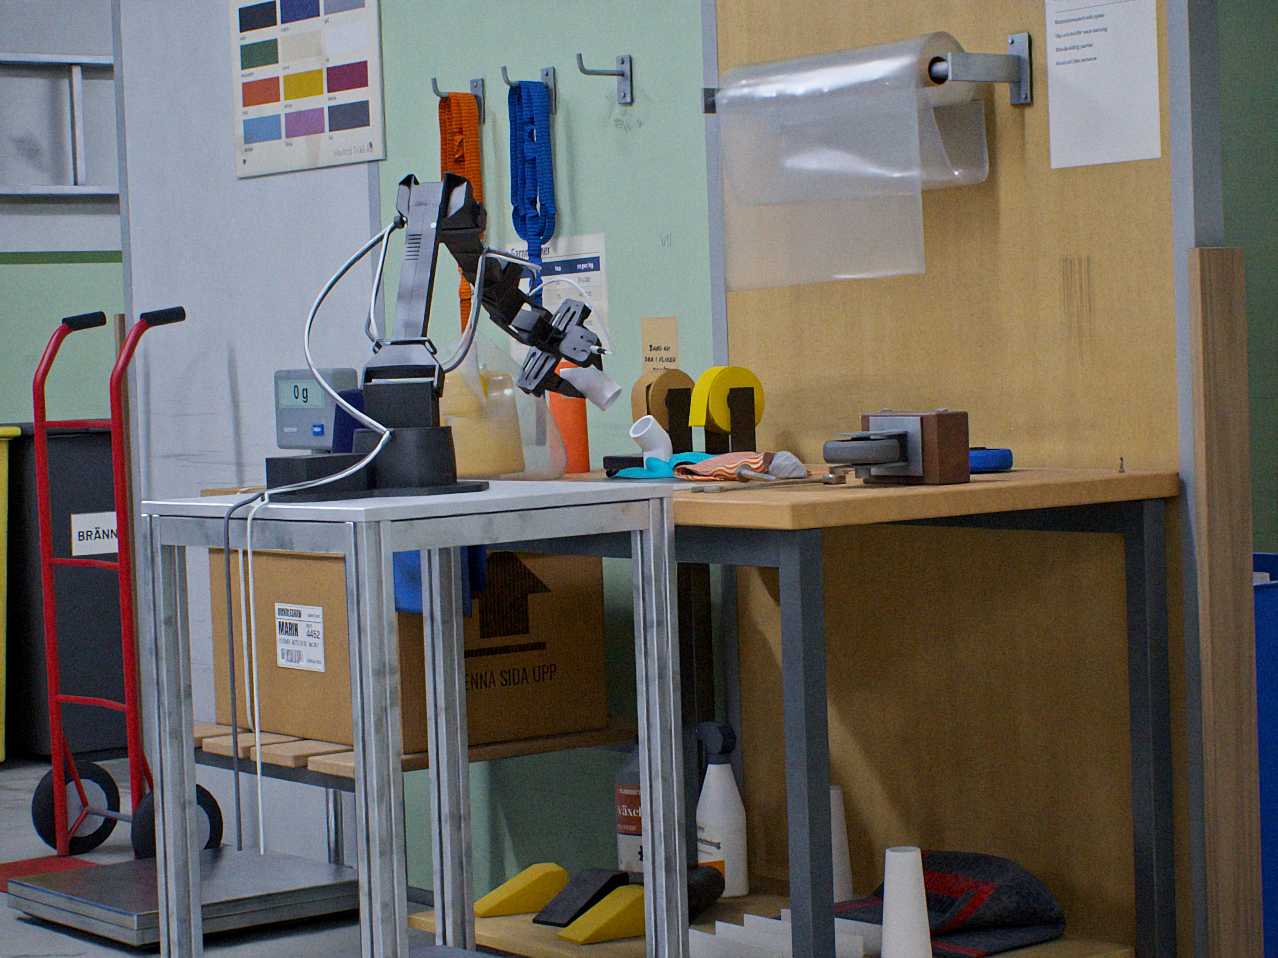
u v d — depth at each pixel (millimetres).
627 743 4991
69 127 8376
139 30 6420
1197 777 4112
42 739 7829
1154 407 4140
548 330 4273
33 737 7869
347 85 5751
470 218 3961
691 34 4911
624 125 5070
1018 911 4179
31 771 7754
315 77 5843
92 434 7805
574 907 4435
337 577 4829
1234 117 6272
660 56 4980
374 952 3505
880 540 4609
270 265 6035
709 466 4335
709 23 4869
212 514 3710
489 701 4797
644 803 3802
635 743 4738
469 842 4137
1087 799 4285
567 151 5204
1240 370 4088
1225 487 4073
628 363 5098
